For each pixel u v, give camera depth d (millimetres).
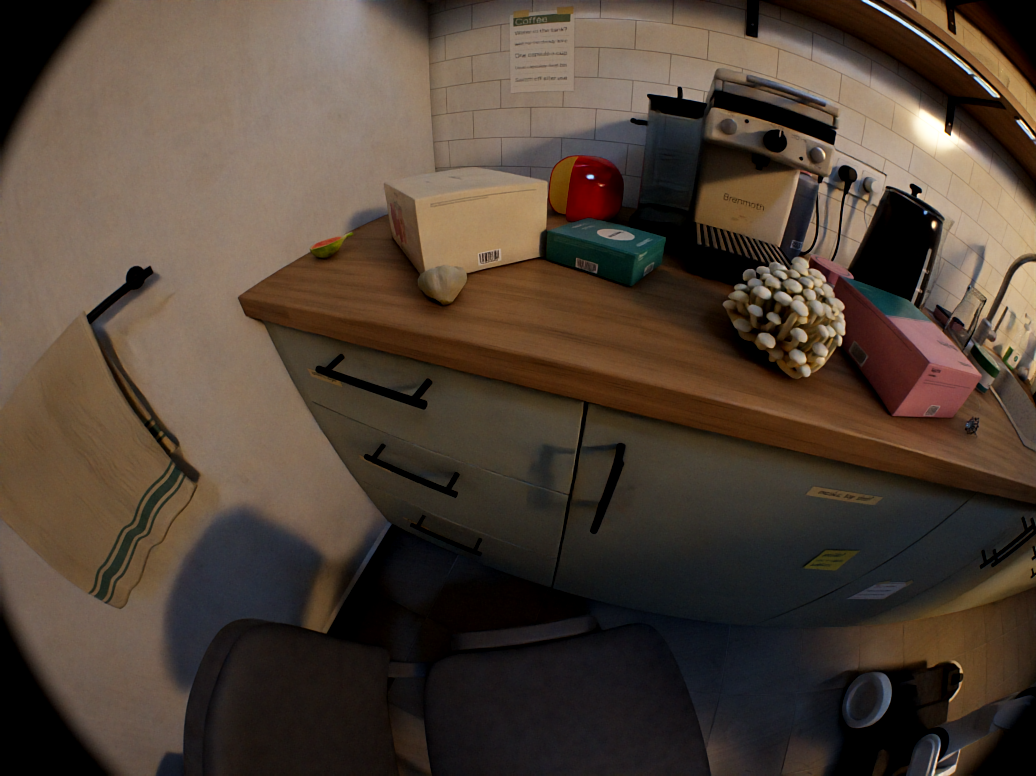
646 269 379
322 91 368
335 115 423
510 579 910
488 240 368
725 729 498
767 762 366
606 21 416
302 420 579
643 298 346
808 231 561
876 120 317
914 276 277
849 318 277
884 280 320
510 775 250
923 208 223
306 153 409
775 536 355
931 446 180
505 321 304
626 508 408
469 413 381
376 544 890
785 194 367
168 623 226
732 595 528
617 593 679
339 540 730
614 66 487
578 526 485
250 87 244
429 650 723
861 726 282
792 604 505
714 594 543
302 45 273
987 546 193
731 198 412
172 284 266
